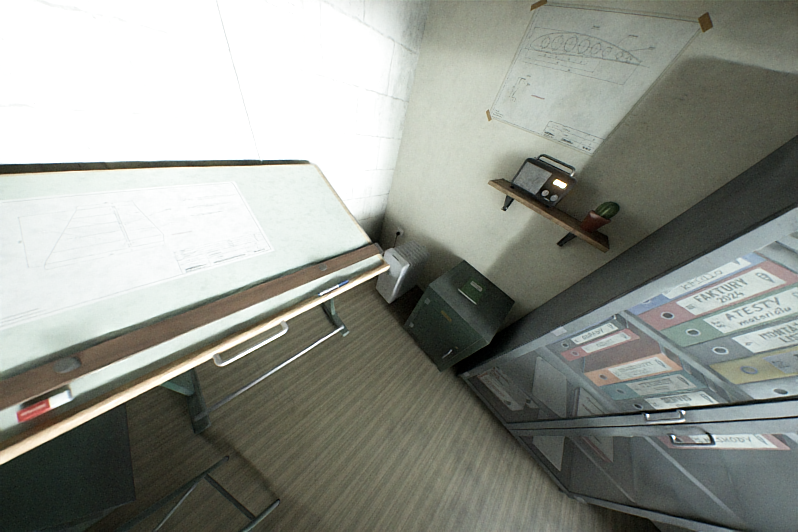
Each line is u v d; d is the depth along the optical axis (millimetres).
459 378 1517
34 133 539
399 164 1619
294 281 698
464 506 1030
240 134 861
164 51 599
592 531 1092
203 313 540
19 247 450
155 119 676
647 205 749
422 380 1429
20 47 453
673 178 679
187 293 554
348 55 932
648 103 657
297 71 848
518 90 896
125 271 518
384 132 1366
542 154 854
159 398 991
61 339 414
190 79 670
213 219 691
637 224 788
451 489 1063
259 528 811
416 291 2033
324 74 920
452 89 1103
